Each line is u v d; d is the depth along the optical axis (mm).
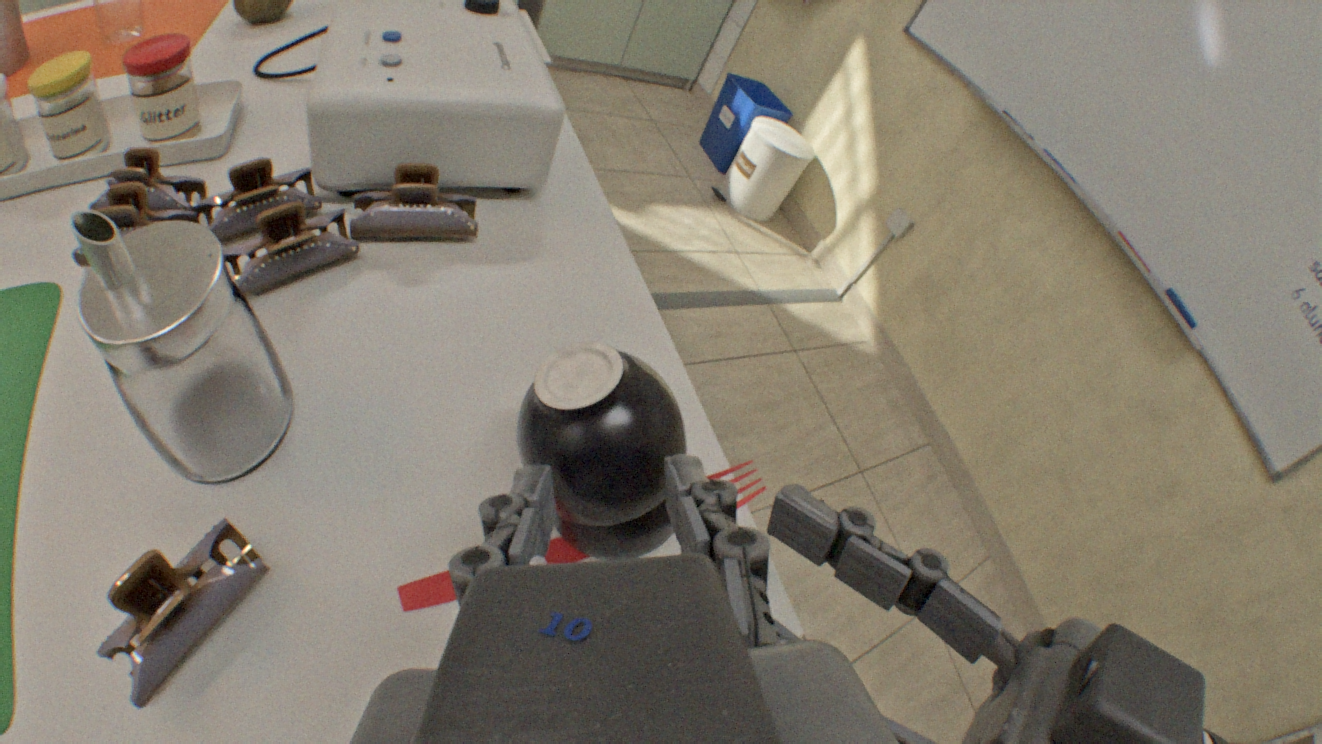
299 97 360
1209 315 838
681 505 153
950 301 1543
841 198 1879
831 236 1955
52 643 111
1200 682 74
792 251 2004
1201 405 883
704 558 60
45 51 255
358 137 271
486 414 274
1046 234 1221
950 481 1600
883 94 1617
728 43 2276
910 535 1392
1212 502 855
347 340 263
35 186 194
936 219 1539
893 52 1536
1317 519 592
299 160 321
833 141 1861
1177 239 885
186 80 257
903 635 1185
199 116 285
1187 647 875
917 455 1604
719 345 1525
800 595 1151
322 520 207
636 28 2146
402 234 306
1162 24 763
